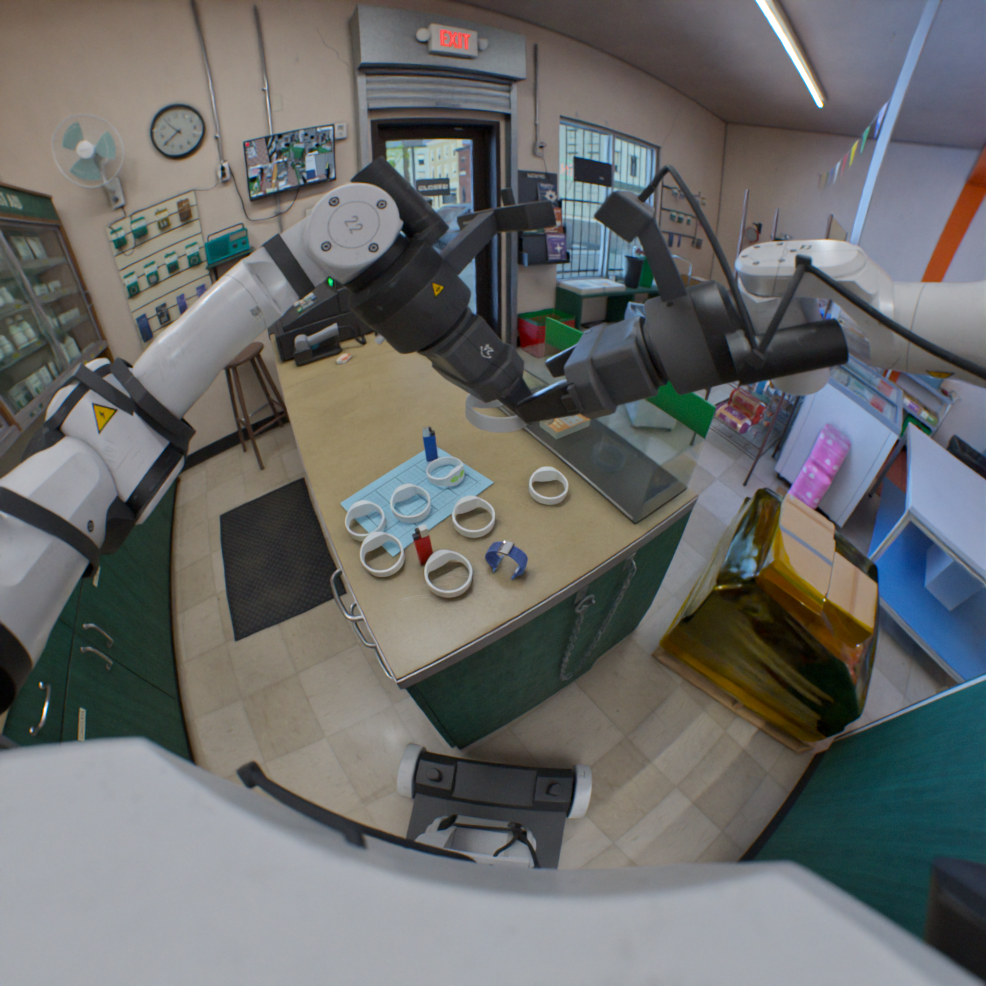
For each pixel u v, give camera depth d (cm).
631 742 111.7
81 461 14.9
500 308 304.3
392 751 111.8
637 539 64.3
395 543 64.0
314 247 19.6
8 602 7.3
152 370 19.5
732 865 5.5
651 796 94.7
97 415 16.3
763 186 272.2
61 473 12.9
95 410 16.1
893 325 11.0
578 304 306.2
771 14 66.7
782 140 212.1
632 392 29.8
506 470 77.2
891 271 193.7
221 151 112.8
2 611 6.8
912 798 32.7
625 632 136.7
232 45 74.3
